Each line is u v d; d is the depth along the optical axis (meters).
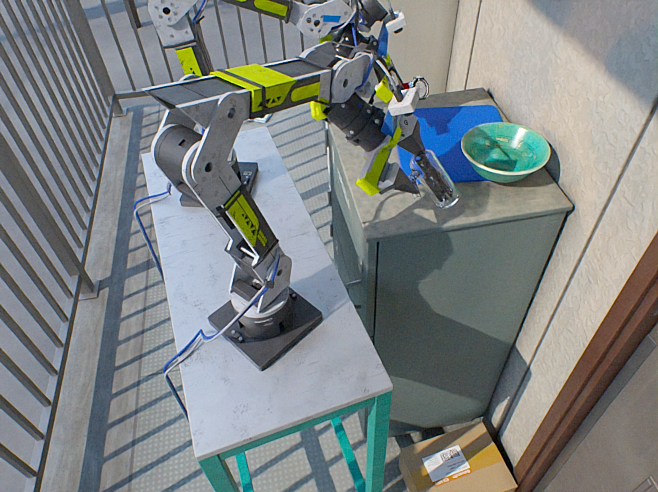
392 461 1.586
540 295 1.143
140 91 2.910
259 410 0.779
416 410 1.478
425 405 1.465
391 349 1.209
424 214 0.946
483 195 0.975
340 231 1.303
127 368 1.843
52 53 2.152
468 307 1.140
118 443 1.659
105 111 2.713
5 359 1.419
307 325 0.863
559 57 0.937
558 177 0.998
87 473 1.600
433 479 1.422
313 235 1.028
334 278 0.950
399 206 0.963
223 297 0.929
